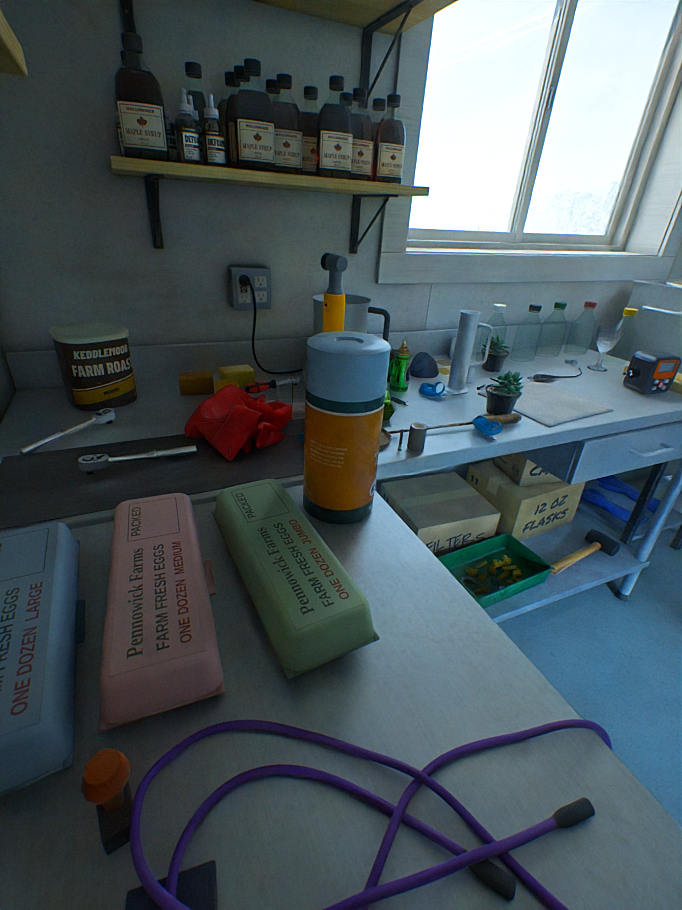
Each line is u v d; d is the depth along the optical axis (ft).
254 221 3.872
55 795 1.222
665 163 5.848
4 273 3.352
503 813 1.237
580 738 1.427
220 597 1.846
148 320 3.882
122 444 2.934
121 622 1.445
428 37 3.747
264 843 1.151
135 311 3.810
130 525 1.873
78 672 1.530
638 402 4.195
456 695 1.526
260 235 3.941
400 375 4.017
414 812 1.226
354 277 4.469
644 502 5.701
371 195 3.810
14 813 1.185
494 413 3.721
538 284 5.475
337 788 1.265
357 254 4.376
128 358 3.420
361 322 3.751
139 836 1.079
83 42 2.993
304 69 3.540
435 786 1.245
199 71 3.081
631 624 5.468
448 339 5.212
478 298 5.203
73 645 1.499
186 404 3.590
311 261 4.224
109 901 1.049
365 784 1.278
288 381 4.046
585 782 1.318
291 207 3.943
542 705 1.514
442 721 1.446
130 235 3.557
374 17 3.365
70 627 1.527
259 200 3.816
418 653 1.662
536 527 5.739
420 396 4.038
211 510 2.365
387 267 4.505
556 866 1.147
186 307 3.959
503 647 1.707
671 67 5.566
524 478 5.537
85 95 3.105
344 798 1.245
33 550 1.715
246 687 1.510
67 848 1.127
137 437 3.047
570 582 5.111
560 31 4.765
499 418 3.511
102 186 3.354
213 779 1.269
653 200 6.028
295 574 1.672
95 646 1.619
